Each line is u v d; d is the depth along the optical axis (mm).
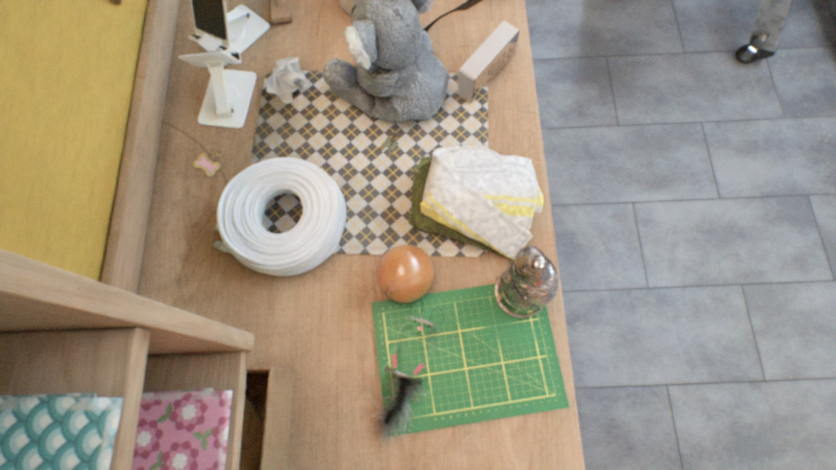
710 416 1478
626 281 1610
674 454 1446
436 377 656
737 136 1772
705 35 1911
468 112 783
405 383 630
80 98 628
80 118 627
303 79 776
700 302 1586
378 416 644
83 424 218
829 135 1769
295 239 660
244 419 601
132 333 241
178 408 353
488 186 674
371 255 713
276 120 782
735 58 1877
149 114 749
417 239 717
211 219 734
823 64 1863
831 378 1509
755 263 1624
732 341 1546
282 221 728
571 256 1639
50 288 183
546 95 1835
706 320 1568
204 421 350
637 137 1776
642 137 1775
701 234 1658
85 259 625
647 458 1444
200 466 341
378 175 750
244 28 834
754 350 1537
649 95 1830
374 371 662
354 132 774
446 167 666
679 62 1874
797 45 1892
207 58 729
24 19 545
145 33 768
